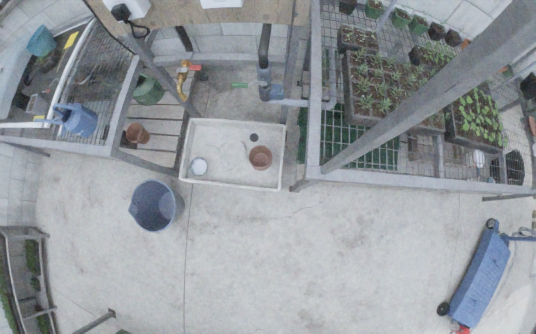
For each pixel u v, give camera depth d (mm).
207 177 1173
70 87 703
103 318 1051
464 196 1319
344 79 618
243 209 1352
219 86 1520
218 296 1242
